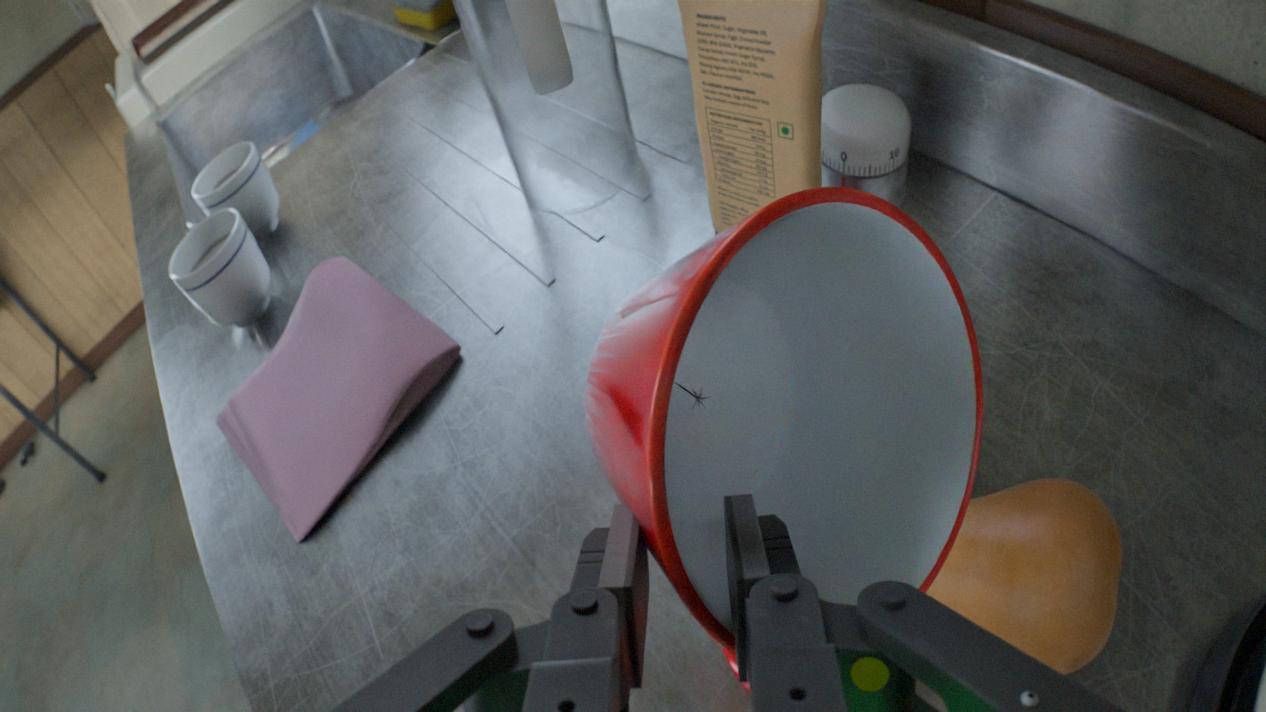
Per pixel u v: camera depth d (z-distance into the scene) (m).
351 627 0.291
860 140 0.342
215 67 0.945
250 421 0.384
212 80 0.914
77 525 1.455
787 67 0.260
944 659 0.080
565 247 0.426
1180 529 0.226
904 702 0.093
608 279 0.399
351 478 0.342
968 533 0.210
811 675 0.076
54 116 1.501
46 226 1.601
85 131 1.596
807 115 0.274
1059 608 0.176
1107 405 0.273
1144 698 0.193
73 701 1.111
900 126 0.341
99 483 1.539
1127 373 0.279
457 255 0.447
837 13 0.393
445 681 0.089
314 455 0.354
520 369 0.370
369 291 0.417
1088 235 0.336
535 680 0.081
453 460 0.341
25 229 1.548
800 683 0.075
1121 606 0.217
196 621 1.203
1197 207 0.266
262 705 0.271
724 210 0.345
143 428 1.637
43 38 1.388
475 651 0.096
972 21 0.340
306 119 1.062
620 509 0.144
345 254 0.481
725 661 0.250
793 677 0.076
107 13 1.129
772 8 0.251
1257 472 0.227
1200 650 0.195
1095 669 0.207
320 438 0.359
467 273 0.433
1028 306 0.319
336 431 0.357
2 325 1.579
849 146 0.346
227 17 0.982
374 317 0.395
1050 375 0.291
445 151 0.541
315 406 0.376
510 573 0.294
